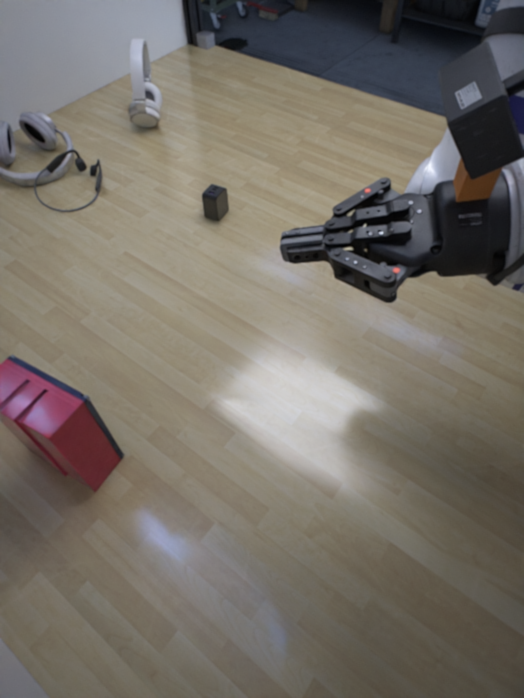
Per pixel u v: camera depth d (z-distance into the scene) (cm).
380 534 56.6
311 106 118.8
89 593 53.4
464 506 58.3
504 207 33.0
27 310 79.4
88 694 47.9
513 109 41.3
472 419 65.5
